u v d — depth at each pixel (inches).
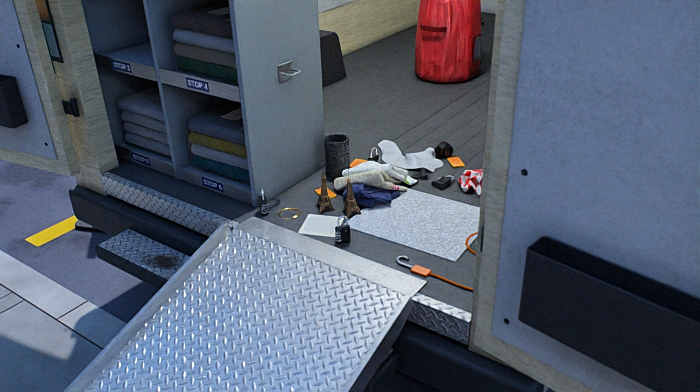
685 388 42.64
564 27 42.57
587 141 44.38
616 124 42.38
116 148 102.01
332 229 81.44
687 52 37.57
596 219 46.11
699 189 39.96
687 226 41.38
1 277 113.65
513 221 51.78
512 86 47.38
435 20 124.78
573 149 45.40
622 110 41.74
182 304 74.67
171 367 68.51
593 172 44.91
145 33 102.67
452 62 127.64
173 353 69.81
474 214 83.43
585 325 46.80
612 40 40.54
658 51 38.74
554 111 45.41
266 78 81.53
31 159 98.49
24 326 101.51
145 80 105.06
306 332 68.00
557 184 47.44
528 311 50.38
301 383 63.68
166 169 95.98
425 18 126.28
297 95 87.64
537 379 56.51
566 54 43.17
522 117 47.54
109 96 100.25
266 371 65.57
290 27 82.75
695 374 41.72
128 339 72.23
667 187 41.41
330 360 64.87
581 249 47.98
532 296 49.51
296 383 63.80
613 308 44.49
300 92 88.01
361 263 74.19
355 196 86.01
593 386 51.95
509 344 57.48
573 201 46.97
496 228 53.59
